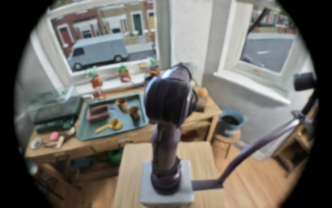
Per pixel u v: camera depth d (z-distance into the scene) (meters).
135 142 0.976
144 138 0.974
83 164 1.270
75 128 0.940
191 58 1.274
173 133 0.253
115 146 0.944
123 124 0.949
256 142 0.347
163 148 0.261
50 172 0.968
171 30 1.121
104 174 1.253
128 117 0.997
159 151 0.272
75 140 0.862
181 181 0.501
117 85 1.224
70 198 1.257
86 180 1.205
